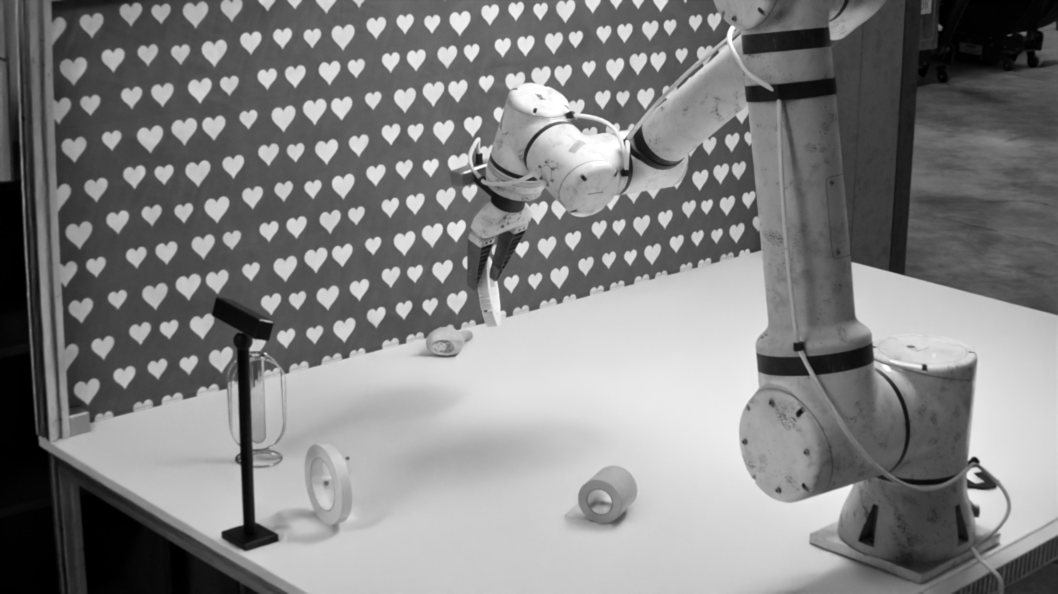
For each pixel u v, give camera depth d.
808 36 2.409
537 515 2.738
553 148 2.865
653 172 2.918
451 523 2.701
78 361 3.006
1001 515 2.754
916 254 6.918
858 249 5.054
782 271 2.437
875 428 2.446
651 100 3.871
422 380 3.310
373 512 2.730
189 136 3.087
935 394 2.520
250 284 3.231
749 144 4.122
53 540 3.826
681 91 2.808
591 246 3.823
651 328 3.639
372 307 3.438
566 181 2.829
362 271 3.406
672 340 3.568
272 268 3.259
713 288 3.916
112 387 3.062
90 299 3.003
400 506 2.756
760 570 2.563
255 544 2.586
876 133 5.019
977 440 3.065
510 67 3.575
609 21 3.743
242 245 3.204
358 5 3.290
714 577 2.539
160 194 3.066
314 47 3.238
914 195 7.839
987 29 11.396
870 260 5.105
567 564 2.573
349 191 3.352
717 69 2.727
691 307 3.781
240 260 3.207
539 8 3.601
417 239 3.487
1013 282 6.571
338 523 2.686
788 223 2.424
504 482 2.860
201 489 2.788
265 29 3.157
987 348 3.549
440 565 2.558
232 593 3.676
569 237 3.773
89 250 2.986
